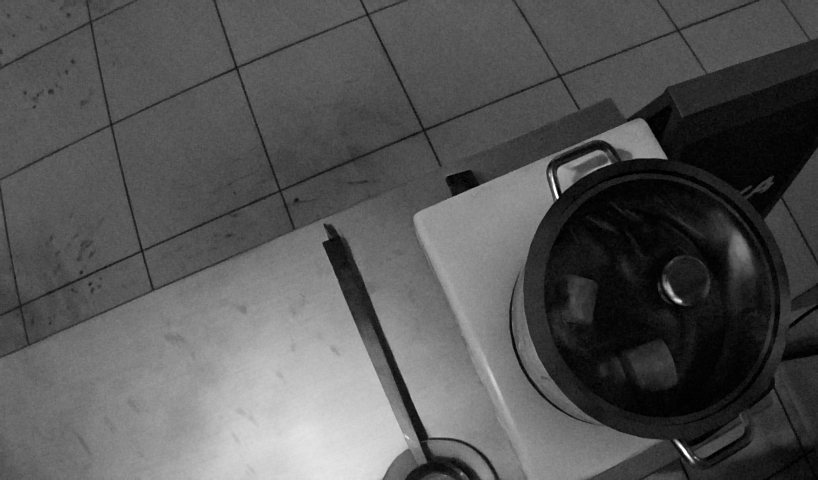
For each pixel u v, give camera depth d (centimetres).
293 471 59.7
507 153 69.2
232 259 66.8
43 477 59.9
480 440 60.0
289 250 66.9
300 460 60.0
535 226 59.0
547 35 165.4
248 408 61.8
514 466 59.0
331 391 62.1
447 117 158.9
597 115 70.2
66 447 60.9
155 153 159.7
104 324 65.1
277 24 170.3
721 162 86.3
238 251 150.4
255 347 63.8
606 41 164.2
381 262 66.0
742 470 128.7
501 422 55.6
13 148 162.8
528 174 60.6
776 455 129.1
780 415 132.0
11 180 159.6
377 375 60.1
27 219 155.7
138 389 62.7
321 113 160.9
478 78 162.1
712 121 74.5
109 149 160.8
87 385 63.0
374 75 163.7
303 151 157.8
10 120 165.9
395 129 158.5
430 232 59.2
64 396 62.7
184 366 63.4
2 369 63.8
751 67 72.0
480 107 159.7
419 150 156.5
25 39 174.8
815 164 150.8
